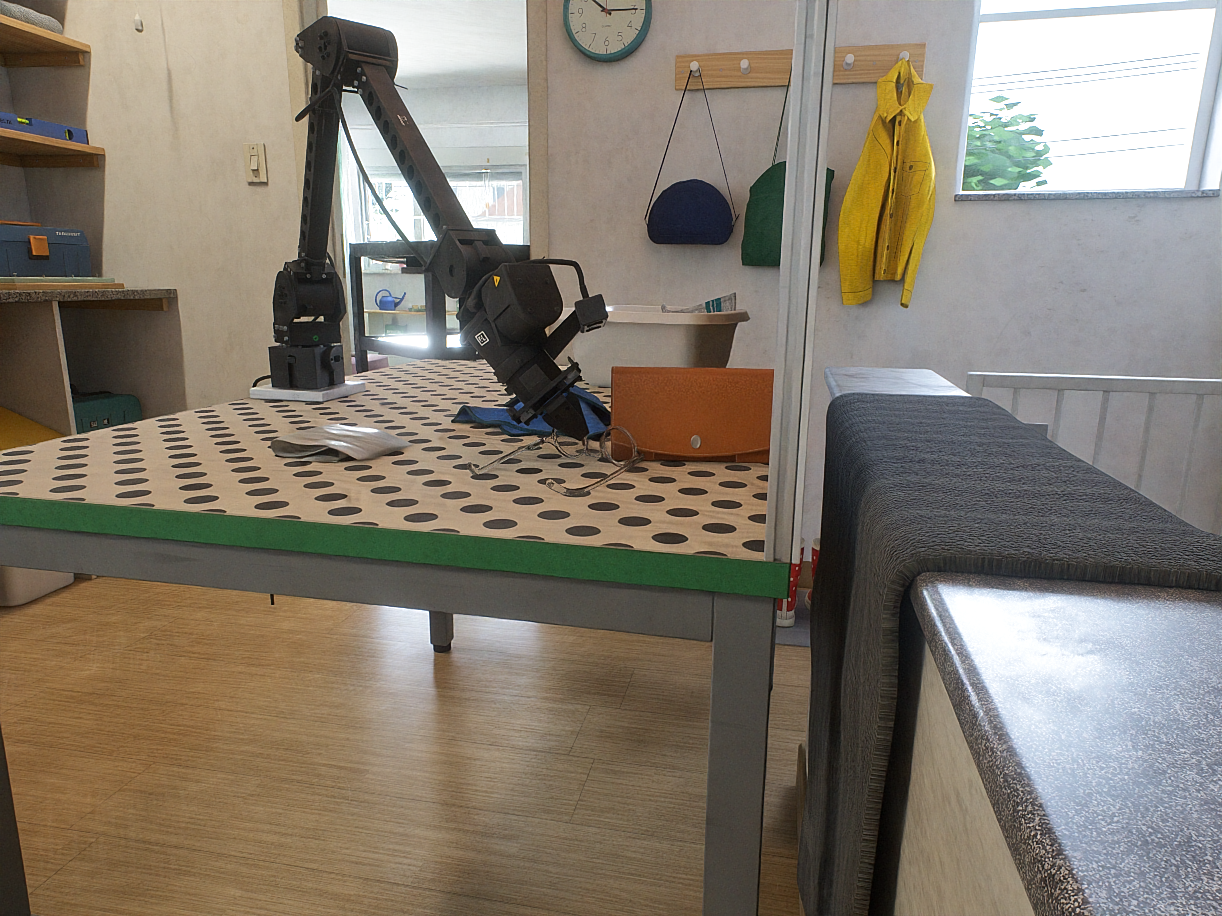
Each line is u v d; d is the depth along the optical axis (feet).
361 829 4.517
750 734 2.048
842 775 2.088
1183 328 6.910
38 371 7.682
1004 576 1.318
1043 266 7.026
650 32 7.280
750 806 2.092
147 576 2.375
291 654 6.553
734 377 2.827
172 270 8.815
